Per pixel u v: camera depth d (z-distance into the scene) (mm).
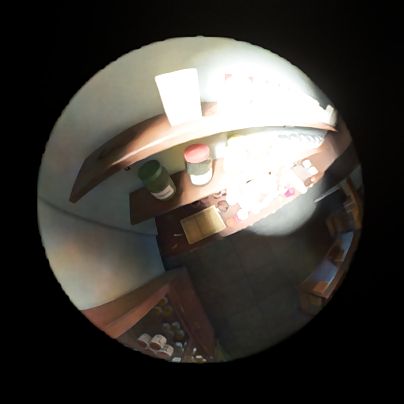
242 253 1410
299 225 1430
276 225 1513
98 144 223
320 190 1638
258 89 153
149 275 940
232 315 973
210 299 1147
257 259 1334
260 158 520
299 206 1580
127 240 890
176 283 843
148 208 455
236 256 1403
